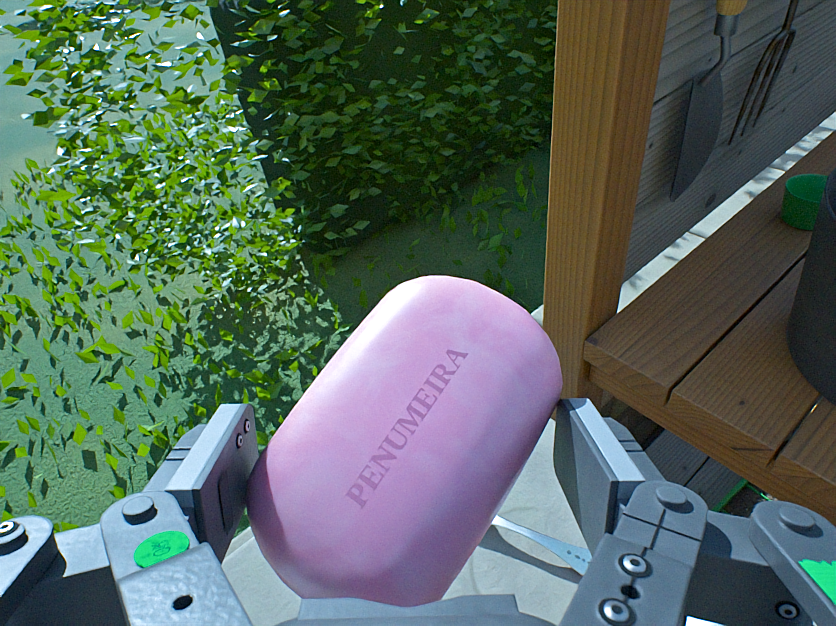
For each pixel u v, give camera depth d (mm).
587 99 434
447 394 128
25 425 1718
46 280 2362
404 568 114
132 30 1409
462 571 422
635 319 595
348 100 1864
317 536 117
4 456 1684
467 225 2305
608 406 1107
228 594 71
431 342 134
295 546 117
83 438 1669
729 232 686
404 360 133
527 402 129
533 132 2380
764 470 511
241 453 128
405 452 123
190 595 71
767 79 585
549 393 132
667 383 528
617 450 114
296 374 1791
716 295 607
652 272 1251
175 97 1407
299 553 116
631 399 605
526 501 457
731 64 559
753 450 482
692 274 637
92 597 90
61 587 88
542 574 413
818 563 82
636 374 548
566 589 403
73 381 1893
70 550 93
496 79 2122
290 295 2100
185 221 1692
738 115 599
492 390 129
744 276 624
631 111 438
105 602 91
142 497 96
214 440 118
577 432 124
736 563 90
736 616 93
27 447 1699
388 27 1835
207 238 2477
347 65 1801
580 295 558
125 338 2029
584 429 122
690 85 524
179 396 1781
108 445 1667
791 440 469
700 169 574
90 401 1813
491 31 1943
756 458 484
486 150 2435
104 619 92
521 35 2101
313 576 115
